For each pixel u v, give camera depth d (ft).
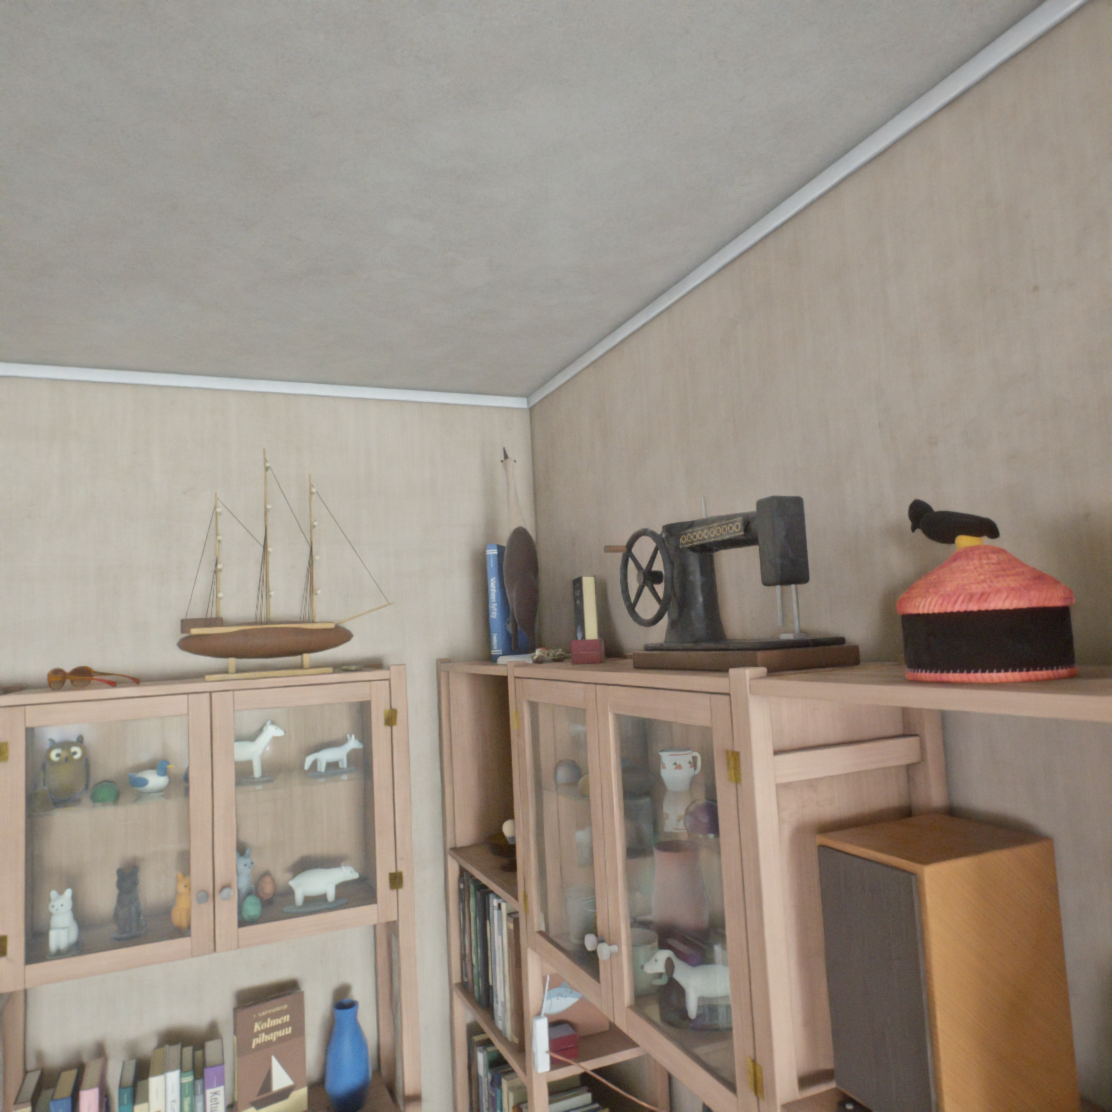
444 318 6.271
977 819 3.690
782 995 3.337
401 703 6.634
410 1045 6.399
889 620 4.142
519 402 8.443
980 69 3.579
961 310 3.731
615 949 4.519
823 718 3.719
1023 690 2.327
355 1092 6.596
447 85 3.629
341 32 3.281
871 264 4.219
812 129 4.097
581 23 3.300
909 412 4.009
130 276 5.301
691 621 4.593
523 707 5.779
